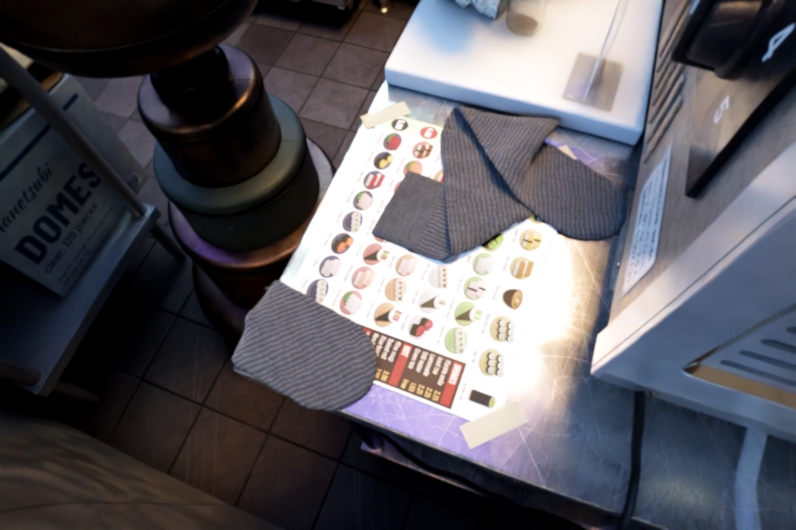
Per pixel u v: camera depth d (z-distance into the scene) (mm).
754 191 175
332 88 1838
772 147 174
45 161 1029
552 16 544
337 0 1792
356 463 1263
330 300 427
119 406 1342
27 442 820
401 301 425
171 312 1465
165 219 1608
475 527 1188
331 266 442
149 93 786
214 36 561
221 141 789
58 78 997
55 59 517
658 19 540
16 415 1034
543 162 480
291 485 1244
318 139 1735
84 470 786
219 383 1365
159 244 1568
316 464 1265
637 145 492
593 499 353
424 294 427
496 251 443
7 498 537
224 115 760
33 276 1096
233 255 1004
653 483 356
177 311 1464
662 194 298
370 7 2035
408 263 441
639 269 298
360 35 1961
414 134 505
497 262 438
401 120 514
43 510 530
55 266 1146
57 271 1157
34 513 515
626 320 290
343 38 1958
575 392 388
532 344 406
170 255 1549
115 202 1268
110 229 1283
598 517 1010
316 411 1323
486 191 465
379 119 515
